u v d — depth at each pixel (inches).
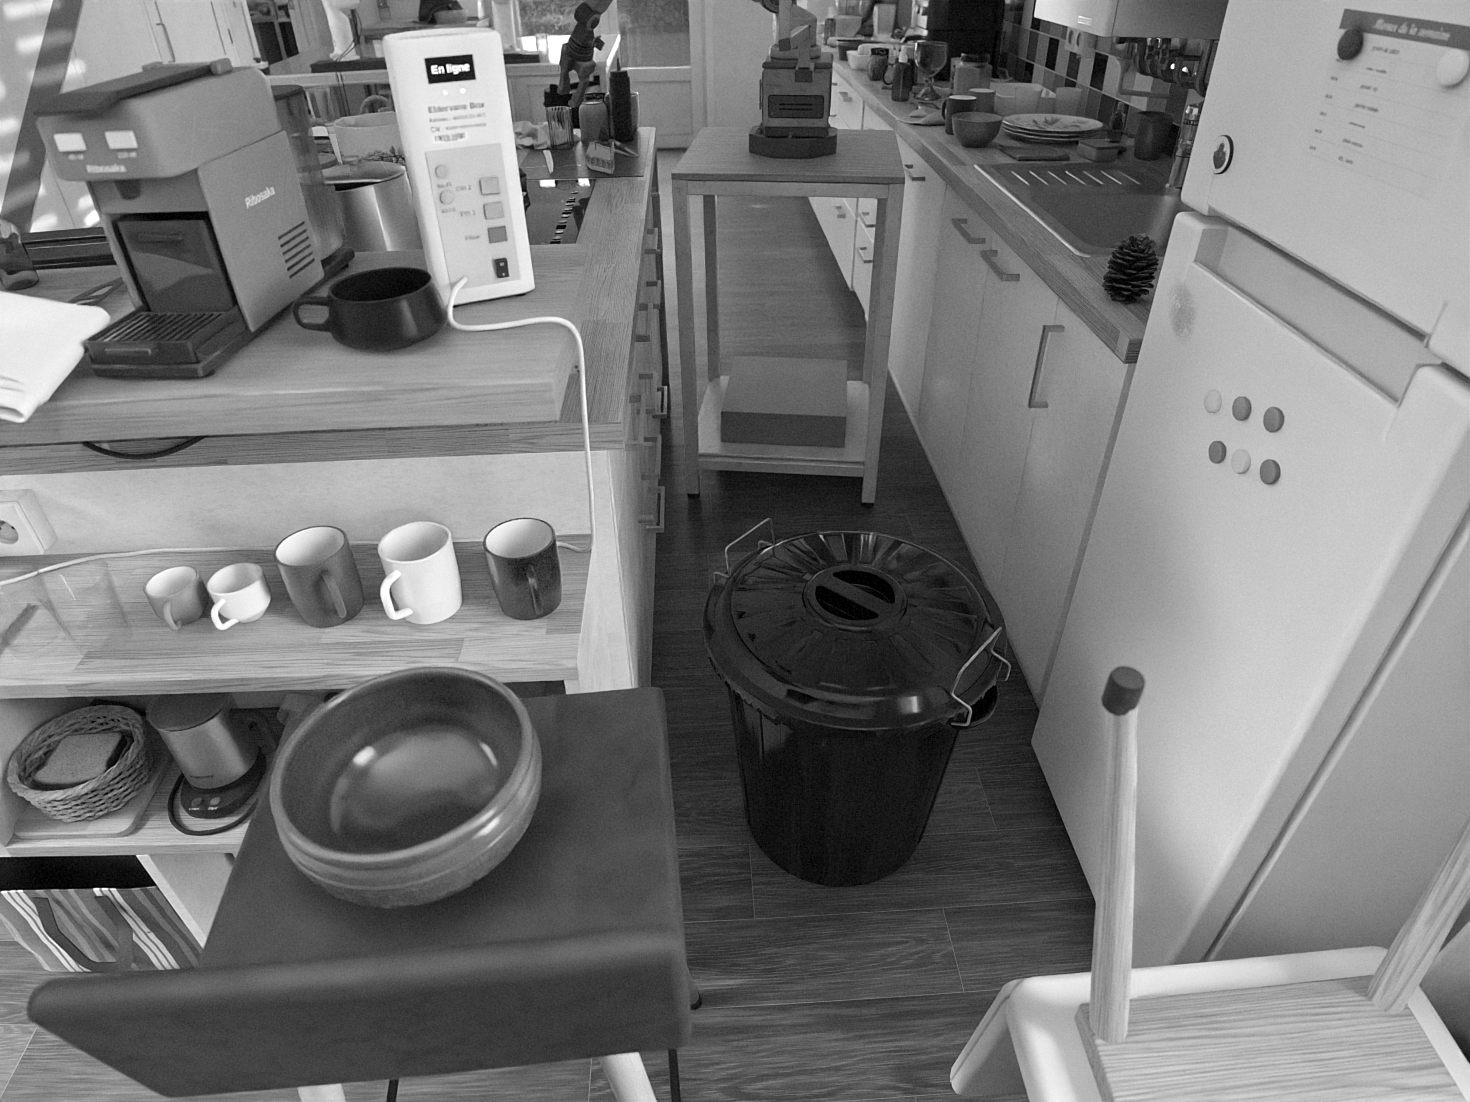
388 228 45.88
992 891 60.65
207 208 29.79
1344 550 33.29
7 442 30.00
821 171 79.83
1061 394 61.78
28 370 28.41
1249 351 38.78
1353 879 43.73
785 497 101.48
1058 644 65.32
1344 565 33.32
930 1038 52.61
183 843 44.58
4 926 58.32
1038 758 66.65
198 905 49.26
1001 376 74.00
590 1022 22.90
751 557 58.71
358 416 30.22
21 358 28.64
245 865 29.88
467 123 31.78
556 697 36.47
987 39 123.81
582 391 35.55
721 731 72.95
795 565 57.12
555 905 28.67
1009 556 73.88
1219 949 47.16
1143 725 50.02
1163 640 47.49
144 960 54.83
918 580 55.58
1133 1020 32.34
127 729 50.97
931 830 64.83
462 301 35.27
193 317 31.58
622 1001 22.01
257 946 27.42
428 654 38.67
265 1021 20.44
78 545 44.86
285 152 34.03
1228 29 38.68
